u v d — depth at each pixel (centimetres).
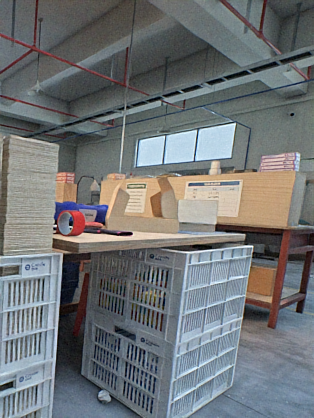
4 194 77.8
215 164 248.2
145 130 805.3
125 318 120.7
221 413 120.9
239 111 622.0
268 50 425.5
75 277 213.7
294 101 549.0
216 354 125.7
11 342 84.5
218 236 130.3
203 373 121.6
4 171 77.2
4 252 79.0
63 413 116.8
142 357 115.5
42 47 541.8
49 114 788.0
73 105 805.1
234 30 365.5
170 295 104.7
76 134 1025.3
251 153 609.9
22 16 454.7
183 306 104.1
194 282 106.5
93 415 116.5
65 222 102.6
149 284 112.0
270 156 216.0
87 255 198.0
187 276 102.6
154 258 110.0
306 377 150.9
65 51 513.8
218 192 237.8
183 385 112.9
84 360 141.4
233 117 634.7
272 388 139.9
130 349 120.0
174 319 104.3
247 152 610.8
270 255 589.0
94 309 135.3
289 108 558.0
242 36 378.5
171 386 105.8
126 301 120.9
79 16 449.1
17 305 81.5
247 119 613.8
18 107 733.3
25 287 84.6
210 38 378.6
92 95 747.2
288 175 201.8
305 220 544.4
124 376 123.0
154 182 284.1
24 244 82.3
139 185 297.5
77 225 94.4
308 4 402.8
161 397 109.4
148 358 122.1
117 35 422.6
